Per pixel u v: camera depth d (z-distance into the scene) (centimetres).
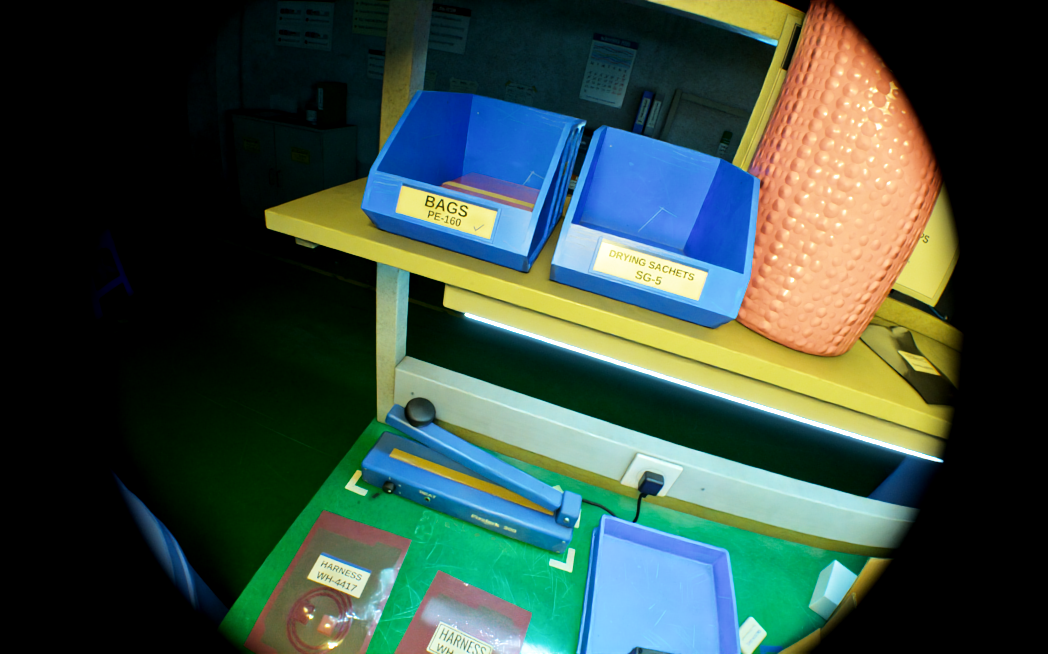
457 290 36.0
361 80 280.3
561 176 37.5
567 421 67.1
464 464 60.7
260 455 146.5
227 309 216.3
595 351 35.6
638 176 45.9
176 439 140.8
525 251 30.5
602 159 46.0
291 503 133.9
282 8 262.6
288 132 266.1
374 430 77.1
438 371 71.1
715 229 38.1
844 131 25.0
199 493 126.2
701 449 202.3
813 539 70.8
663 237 48.7
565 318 33.0
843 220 26.9
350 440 163.5
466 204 30.6
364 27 259.8
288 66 286.2
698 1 35.2
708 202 43.2
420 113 35.3
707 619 56.7
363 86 282.3
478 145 48.7
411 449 68.1
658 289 29.2
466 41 251.5
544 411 68.0
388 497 65.8
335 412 174.1
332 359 202.4
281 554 53.3
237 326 206.3
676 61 229.2
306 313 230.1
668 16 217.6
